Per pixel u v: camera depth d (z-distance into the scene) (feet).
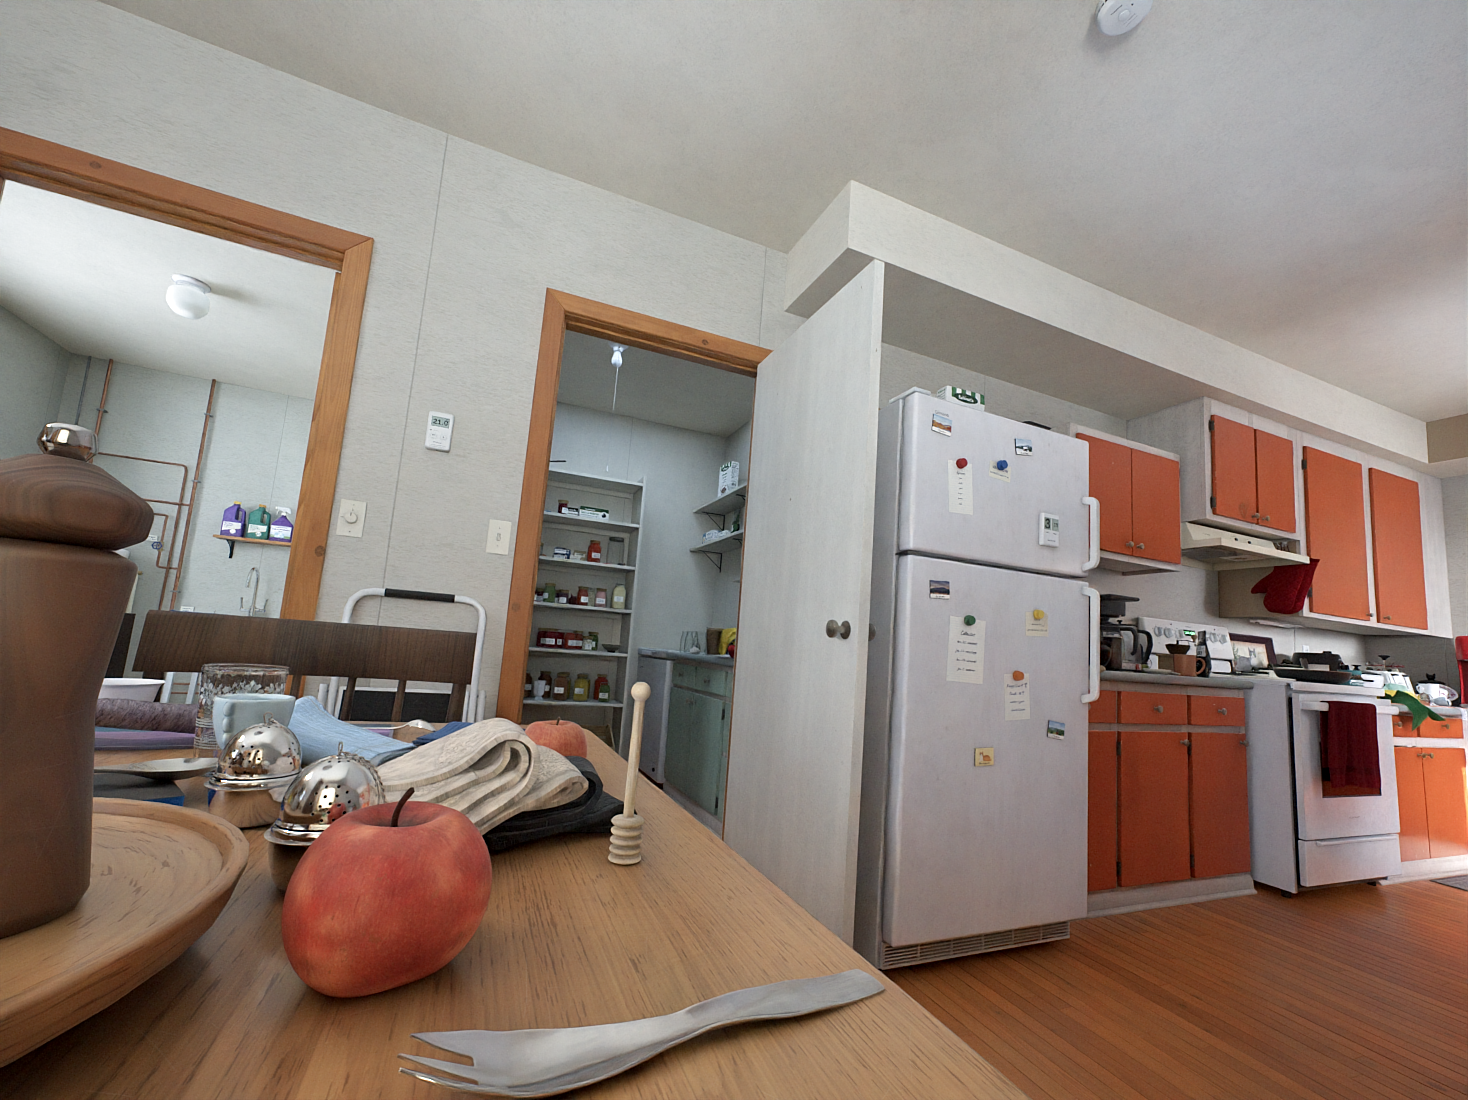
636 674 14.964
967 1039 4.812
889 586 6.102
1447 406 11.885
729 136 6.732
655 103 6.386
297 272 10.006
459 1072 0.587
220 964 0.794
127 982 0.614
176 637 2.774
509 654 6.718
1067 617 6.646
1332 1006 5.791
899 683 5.788
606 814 1.397
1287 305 9.035
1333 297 8.798
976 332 8.733
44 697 0.683
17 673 0.666
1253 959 6.611
